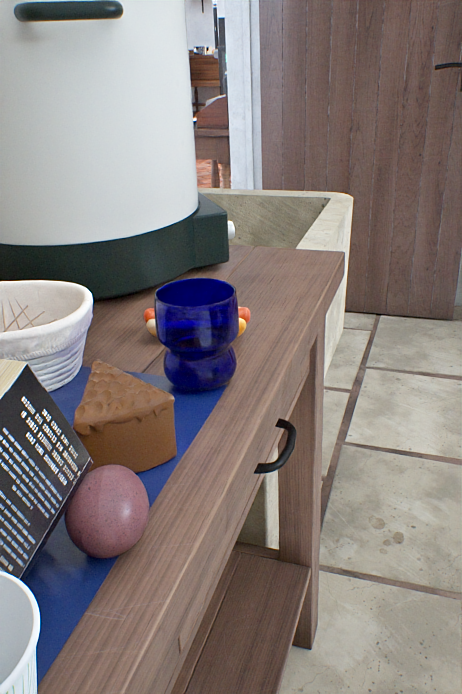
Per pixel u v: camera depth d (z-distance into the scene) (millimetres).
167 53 802
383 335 2682
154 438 533
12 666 324
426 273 2710
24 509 391
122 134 784
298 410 1096
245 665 1069
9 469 376
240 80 2639
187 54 866
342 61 2448
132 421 515
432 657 1339
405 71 2399
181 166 875
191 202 922
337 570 1560
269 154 2692
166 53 800
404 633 1391
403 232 2663
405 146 2512
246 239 1714
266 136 2663
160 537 474
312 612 1310
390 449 1984
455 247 2625
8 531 379
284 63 2515
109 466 464
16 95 737
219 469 543
